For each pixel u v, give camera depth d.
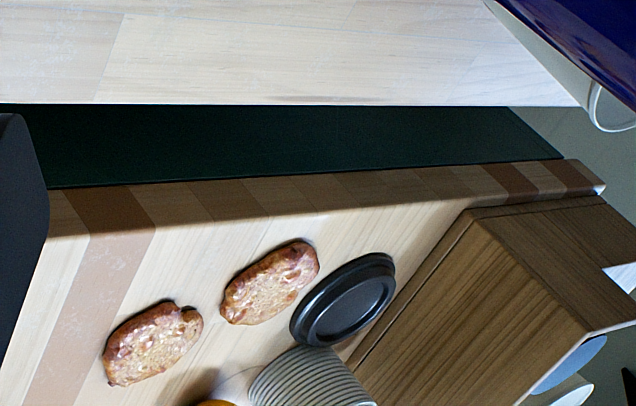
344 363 0.777
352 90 0.473
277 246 0.561
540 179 0.720
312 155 0.606
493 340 0.652
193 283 0.544
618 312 0.628
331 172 0.602
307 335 0.653
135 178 0.507
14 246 0.116
